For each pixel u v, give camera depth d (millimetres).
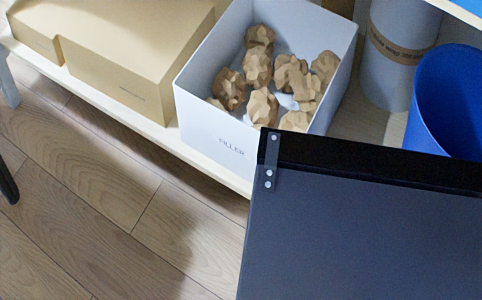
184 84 977
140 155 1284
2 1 1686
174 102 1069
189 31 1052
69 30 1075
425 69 781
